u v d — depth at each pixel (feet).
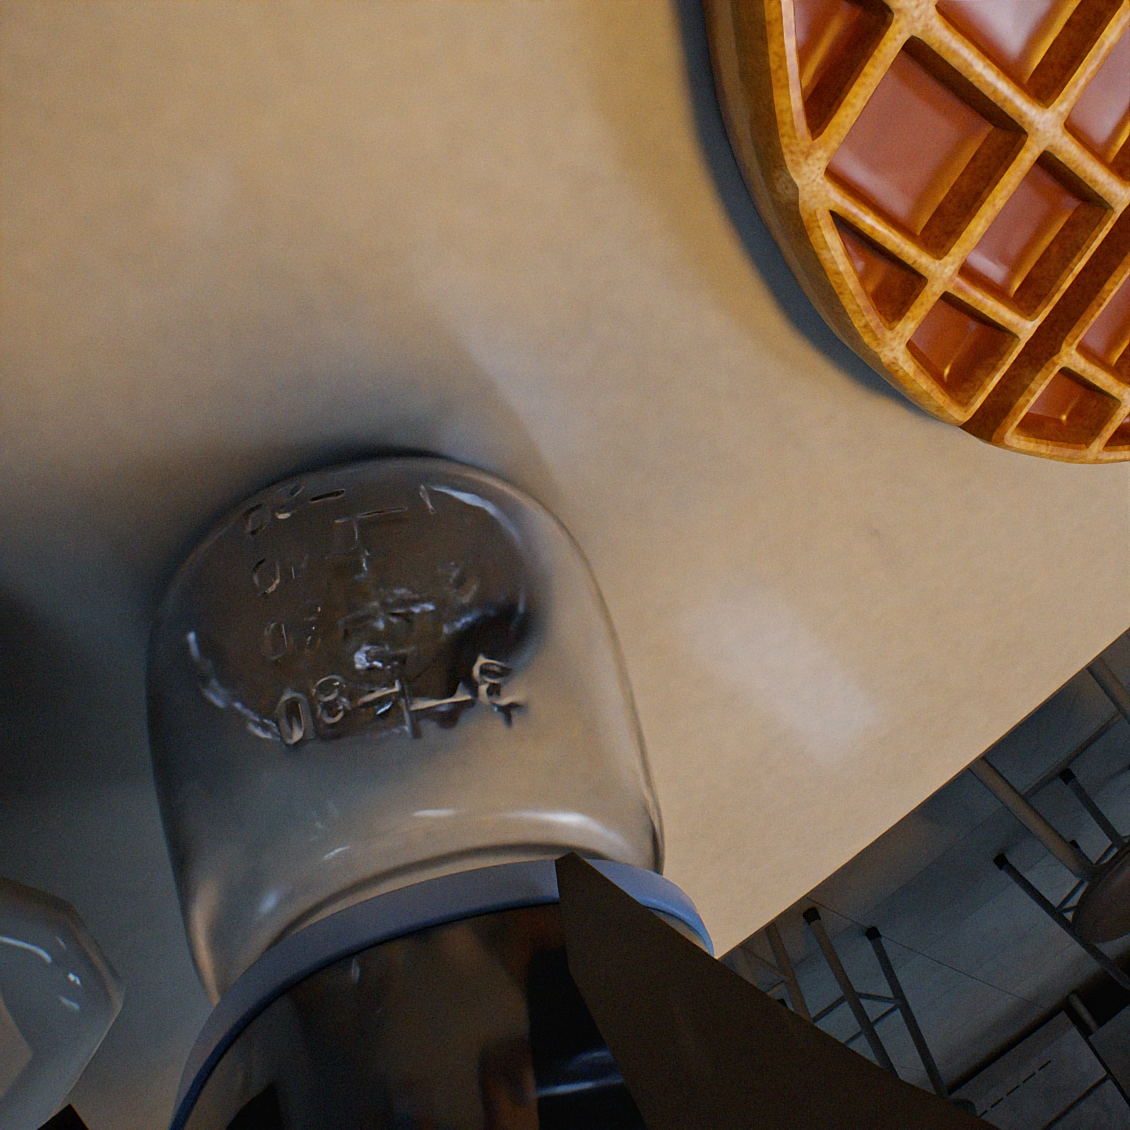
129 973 0.466
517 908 0.234
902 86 0.359
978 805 6.294
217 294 0.329
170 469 0.351
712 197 0.392
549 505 0.433
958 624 0.615
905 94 0.361
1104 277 0.436
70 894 0.425
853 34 0.334
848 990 5.623
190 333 0.331
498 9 0.324
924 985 7.708
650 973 0.165
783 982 5.136
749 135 0.345
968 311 0.425
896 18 0.323
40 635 0.357
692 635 0.514
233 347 0.340
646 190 0.378
